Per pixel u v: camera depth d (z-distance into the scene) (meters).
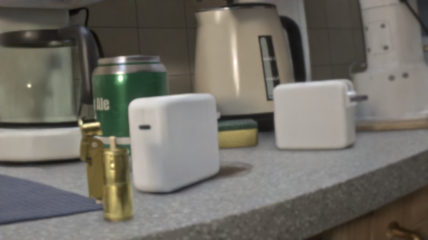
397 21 0.628
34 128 0.544
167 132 0.353
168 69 1.023
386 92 0.603
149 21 1.024
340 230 0.374
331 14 1.304
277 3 1.020
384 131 0.553
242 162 0.462
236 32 0.755
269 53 0.745
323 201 0.313
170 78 1.021
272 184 0.347
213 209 0.290
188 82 1.039
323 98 0.487
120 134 0.456
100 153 0.288
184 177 0.360
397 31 0.626
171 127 0.357
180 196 0.336
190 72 1.046
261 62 0.738
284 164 0.426
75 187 0.388
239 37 0.752
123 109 0.459
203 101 0.398
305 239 0.353
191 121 0.379
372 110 0.615
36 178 0.433
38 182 0.406
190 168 0.368
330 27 1.291
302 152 0.482
